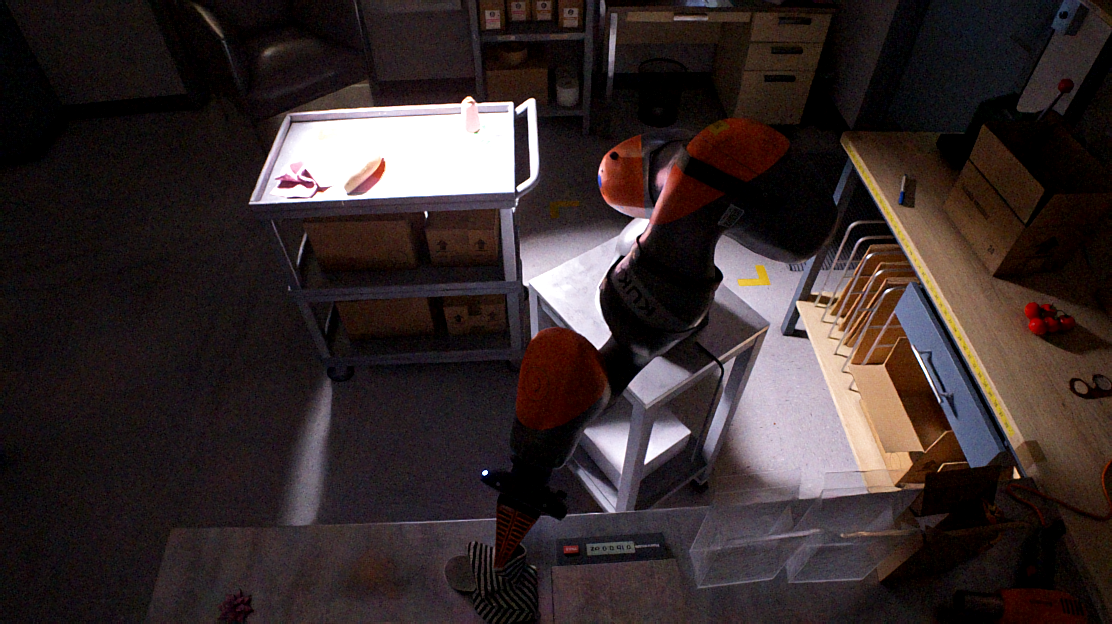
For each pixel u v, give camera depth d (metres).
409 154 1.858
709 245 0.796
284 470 2.128
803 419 2.265
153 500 2.045
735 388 1.615
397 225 1.885
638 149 1.096
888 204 1.648
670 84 3.247
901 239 1.594
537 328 1.621
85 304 2.619
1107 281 1.390
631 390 1.329
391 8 3.092
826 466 2.142
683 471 1.894
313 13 3.095
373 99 3.388
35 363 2.410
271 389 2.343
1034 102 2.002
